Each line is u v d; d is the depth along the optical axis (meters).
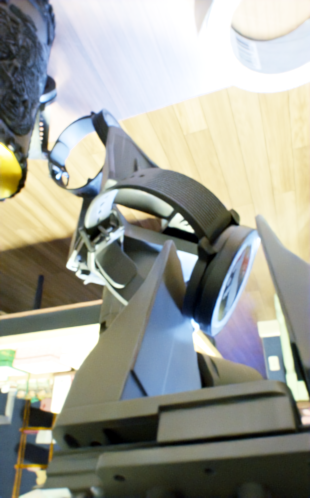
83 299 3.263
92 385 0.103
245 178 1.889
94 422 0.092
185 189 0.145
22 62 0.245
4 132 0.215
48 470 0.094
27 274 2.831
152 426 0.092
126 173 0.275
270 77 0.308
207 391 0.086
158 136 1.646
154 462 0.077
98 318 1.614
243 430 0.076
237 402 0.082
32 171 1.841
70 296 3.203
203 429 0.080
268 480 0.073
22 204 2.073
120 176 0.271
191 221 0.137
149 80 0.361
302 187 1.952
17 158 0.224
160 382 0.116
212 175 1.868
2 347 1.689
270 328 3.718
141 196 0.252
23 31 0.256
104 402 0.096
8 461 4.088
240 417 0.079
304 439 0.069
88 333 1.529
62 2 0.299
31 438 4.113
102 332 0.258
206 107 1.515
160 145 1.692
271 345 3.657
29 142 0.272
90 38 0.325
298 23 0.314
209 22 0.269
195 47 0.332
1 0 0.254
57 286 3.023
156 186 0.143
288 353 2.916
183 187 0.145
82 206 0.334
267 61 0.314
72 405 0.099
